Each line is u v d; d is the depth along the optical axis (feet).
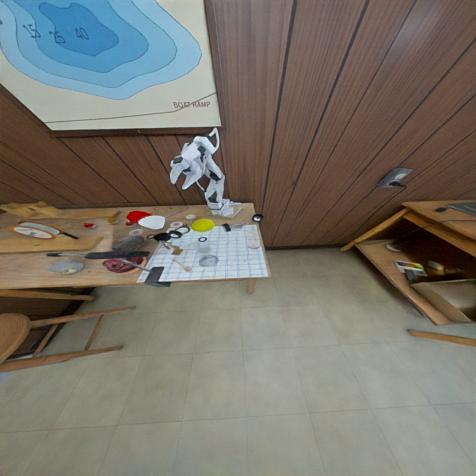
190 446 1.834
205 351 2.593
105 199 2.275
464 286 2.845
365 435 1.875
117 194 2.191
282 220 3.066
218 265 1.381
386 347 2.592
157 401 2.136
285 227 3.347
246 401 2.121
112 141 1.515
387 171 2.025
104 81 1.113
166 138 1.512
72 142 1.507
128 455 1.792
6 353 1.437
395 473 1.671
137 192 2.172
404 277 3.042
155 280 1.227
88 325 2.964
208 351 2.592
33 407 2.112
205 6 0.844
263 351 2.578
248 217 2.068
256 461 1.745
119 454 1.799
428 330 2.788
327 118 1.413
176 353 2.578
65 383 2.303
